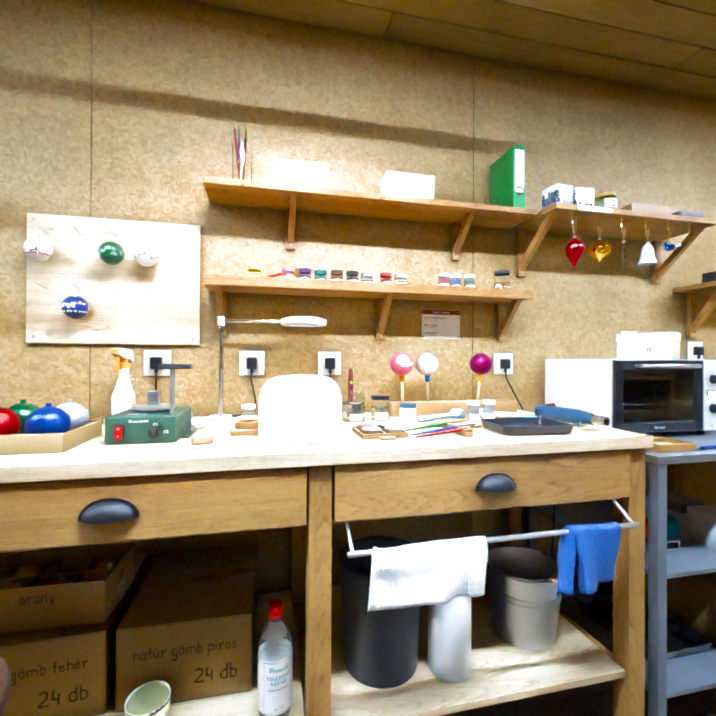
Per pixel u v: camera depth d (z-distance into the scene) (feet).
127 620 3.095
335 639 3.788
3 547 2.373
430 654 3.413
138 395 4.308
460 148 5.151
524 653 3.619
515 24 4.702
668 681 3.685
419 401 4.688
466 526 5.162
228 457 2.631
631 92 5.745
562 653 3.622
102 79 4.237
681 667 3.854
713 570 3.663
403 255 4.978
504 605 3.751
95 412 4.217
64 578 3.280
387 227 4.932
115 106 4.264
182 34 4.413
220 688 3.144
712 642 4.123
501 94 5.283
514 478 3.130
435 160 5.074
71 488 2.452
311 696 2.798
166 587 3.545
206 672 3.122
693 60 5.256
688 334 5.913
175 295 4.349
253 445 2.958
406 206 4.524
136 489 2.532
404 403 4.126
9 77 4.050
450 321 5.109
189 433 3.370
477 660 3.532
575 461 3.253
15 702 2.841
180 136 4.406
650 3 4.422
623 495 3.357
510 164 4.764
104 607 3.058
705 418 4.476
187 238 4.377
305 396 3.060
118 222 4.227
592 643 3.752
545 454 3.197
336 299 4.789
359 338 4.851
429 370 4.537
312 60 4.730
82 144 4.194
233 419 4.230
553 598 3.632
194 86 4.439
